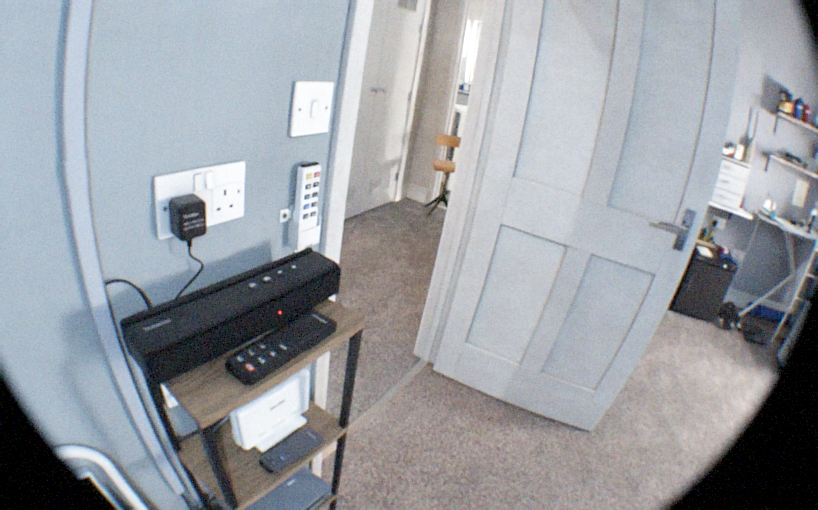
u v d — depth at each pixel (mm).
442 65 3632
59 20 269
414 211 3700
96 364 374
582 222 1281
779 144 1991
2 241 253
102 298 369
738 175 2031
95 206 362
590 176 1248
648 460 1062
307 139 648
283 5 523
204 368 397
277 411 568
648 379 1617
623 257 1206
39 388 285
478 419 1424
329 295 584
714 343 1851
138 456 434
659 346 1905
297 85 585
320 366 843
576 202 1286
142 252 430
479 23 7174
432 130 3789
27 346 278
